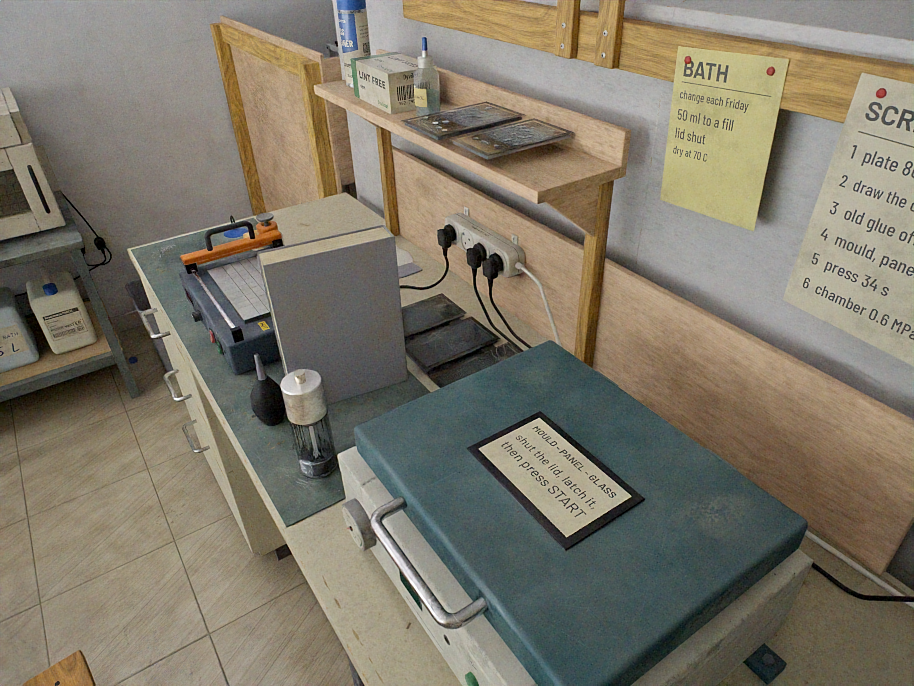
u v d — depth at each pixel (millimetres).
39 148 2197
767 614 657
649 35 834
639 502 665
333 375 1062
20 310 2146
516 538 635
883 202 665
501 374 849
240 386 1135
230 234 1635
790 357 806
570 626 558
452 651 671
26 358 2119
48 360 2159
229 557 1735
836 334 796
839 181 695
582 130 961
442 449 738
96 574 1702
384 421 780
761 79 728
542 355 881
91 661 1508
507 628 570
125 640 1548
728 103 772
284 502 916
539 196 858
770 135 742
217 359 1203
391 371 1111
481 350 1178
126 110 2306
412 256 1526
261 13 2406
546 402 801
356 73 1234
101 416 2222
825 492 822
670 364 977
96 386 2360
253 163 2576
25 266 2357
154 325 2263
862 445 757
